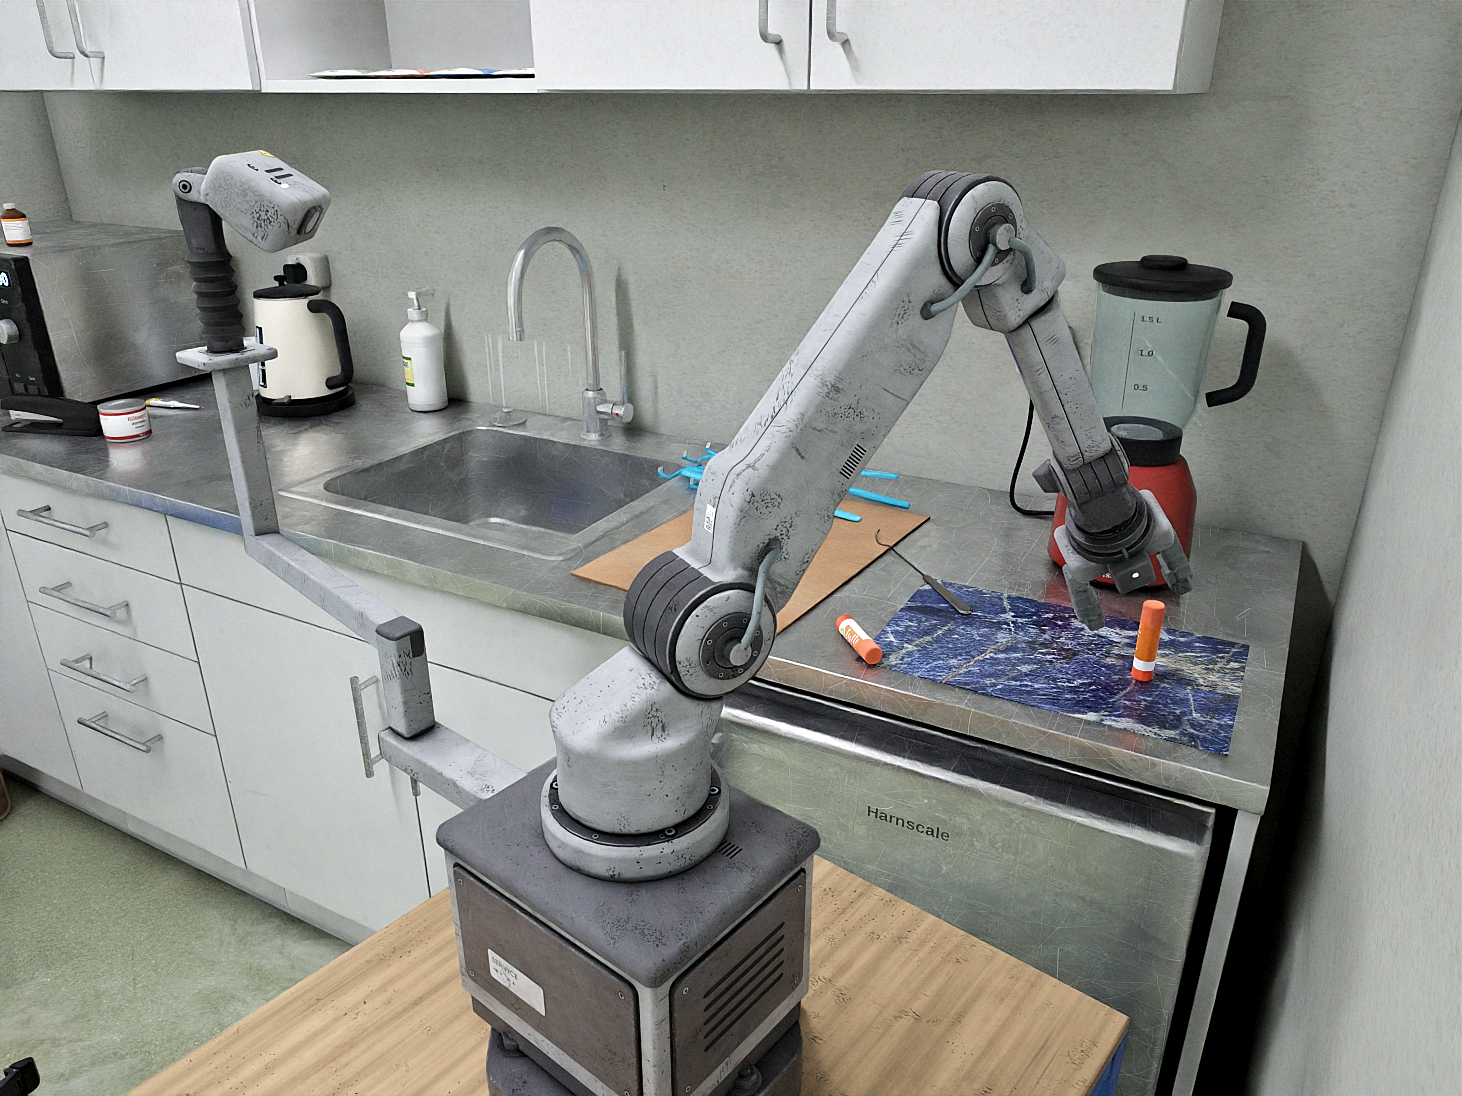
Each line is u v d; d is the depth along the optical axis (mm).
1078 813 994
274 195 789
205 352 868
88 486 1670
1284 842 1407
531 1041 715
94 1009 1845
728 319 1733
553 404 1974
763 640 659
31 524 1880
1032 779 1039
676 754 642
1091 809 996
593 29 1337
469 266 1955
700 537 667
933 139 1476
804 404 636
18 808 2359
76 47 1814
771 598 662
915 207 651
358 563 1413
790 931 702
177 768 1938
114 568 1796
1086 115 1373
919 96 1465
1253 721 1016
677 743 642
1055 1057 792
